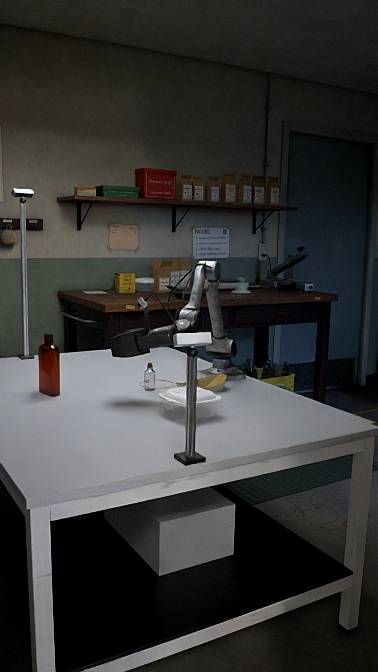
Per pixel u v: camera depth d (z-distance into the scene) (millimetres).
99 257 3790
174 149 3934
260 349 4467
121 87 3683
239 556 1959
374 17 3046
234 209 4245
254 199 4069
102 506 1388
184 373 2463
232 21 3184
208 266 2153
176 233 4041
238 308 3513
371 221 4936
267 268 4473
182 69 3871
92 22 3239
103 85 3623
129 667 1500
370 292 5052
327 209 4722
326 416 1918
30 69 3391
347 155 4741
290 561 1933
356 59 3809
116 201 3502
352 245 4919
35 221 3526
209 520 1897
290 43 3533
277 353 4638
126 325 3164
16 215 3487
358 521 1850
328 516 2761
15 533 2069
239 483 3103
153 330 2014
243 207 3944
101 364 2593
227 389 2226
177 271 3820
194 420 1503
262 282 4073
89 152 3648
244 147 4206
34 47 3381
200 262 2179
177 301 3267
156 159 3881
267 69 4123
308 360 4870
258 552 1986
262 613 1706
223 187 3955
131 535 1996
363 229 4954
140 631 1570
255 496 2952
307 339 4829
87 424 1788
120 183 3782
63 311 3509
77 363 2601
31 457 1516
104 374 2414
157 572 1841
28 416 1849
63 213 3627
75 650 1488
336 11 2985
